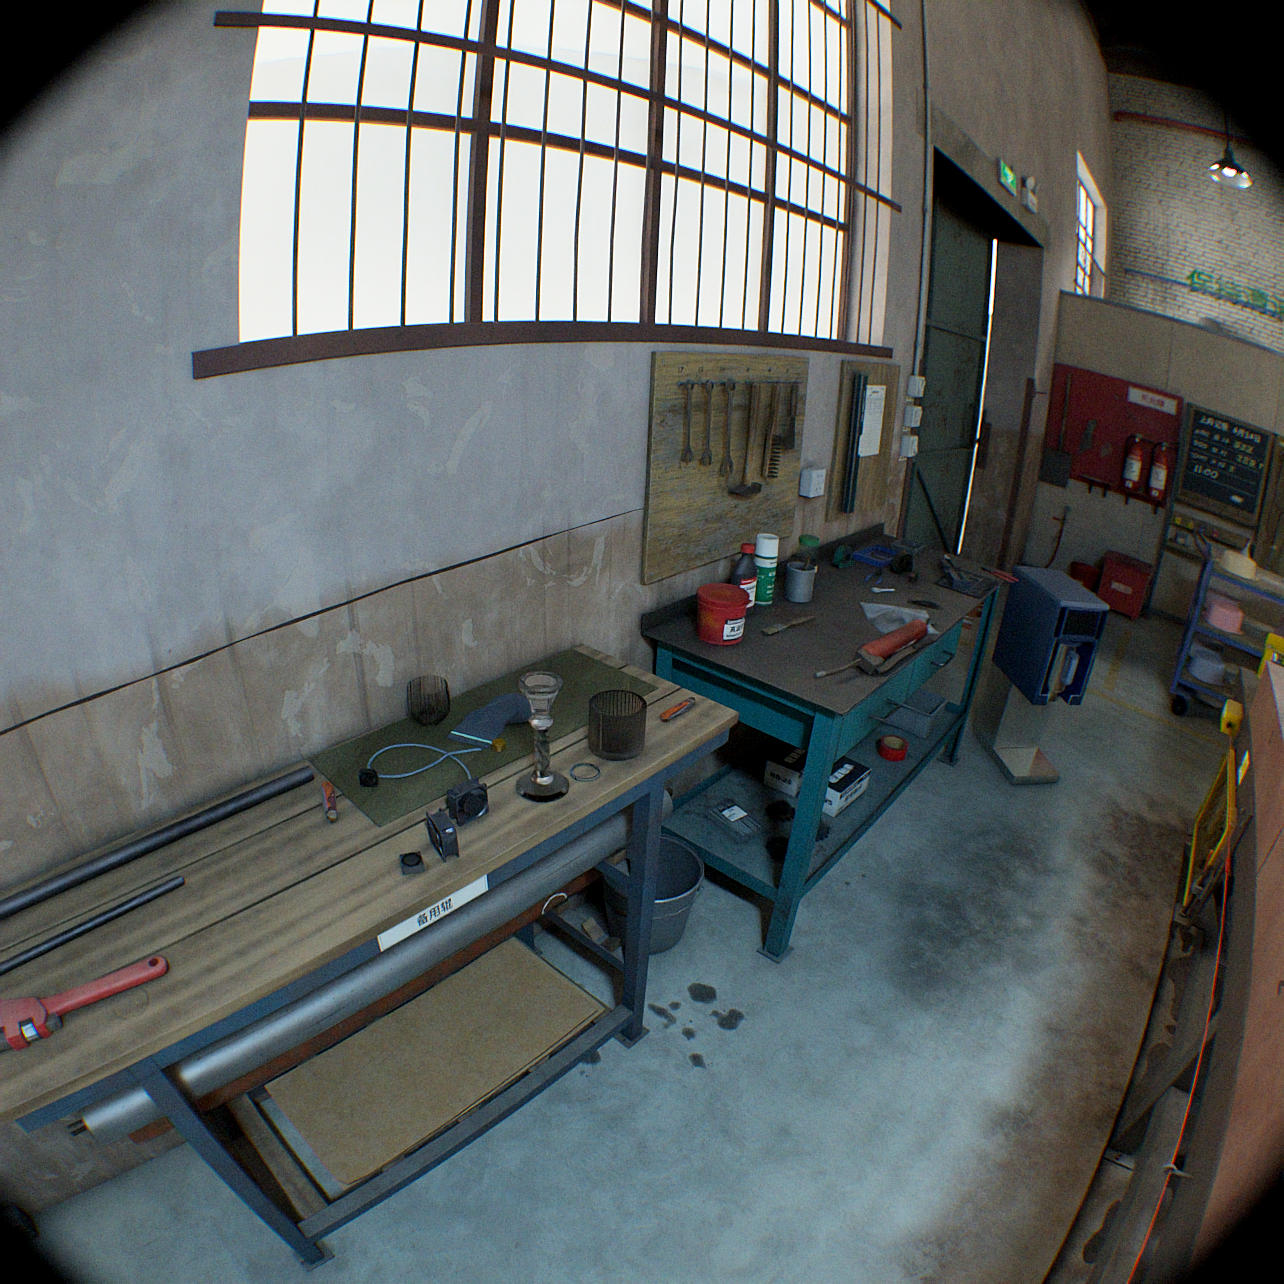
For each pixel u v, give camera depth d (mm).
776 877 2019
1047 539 5328
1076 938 1986
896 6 1768
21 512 756
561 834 1192
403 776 1239
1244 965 954
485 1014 1620
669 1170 1389
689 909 1982
